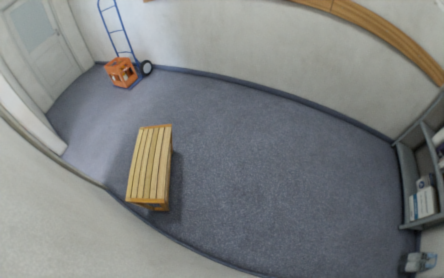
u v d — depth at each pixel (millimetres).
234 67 1319
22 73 787
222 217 808
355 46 688
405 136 869
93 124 1223
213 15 962
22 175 149
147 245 421
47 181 256
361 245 609
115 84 1523
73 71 1768
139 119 1226
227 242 727
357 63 769
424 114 574
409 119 741
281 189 888
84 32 1481
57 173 375
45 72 1234
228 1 830
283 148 1049
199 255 629
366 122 1076
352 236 660
